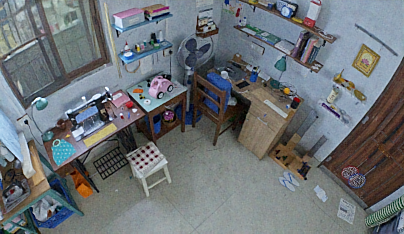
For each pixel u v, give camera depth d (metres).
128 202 1.972
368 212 1.814
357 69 1.355
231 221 1.892
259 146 2.206
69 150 1.463
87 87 1.662
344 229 1.753
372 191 1.691
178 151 2.402
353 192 1.951
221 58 2.690
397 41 0.909
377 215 1.560
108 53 1.665
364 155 1.660
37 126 1.378
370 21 1.040
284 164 2.300
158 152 1.854
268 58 2.116
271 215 1.927
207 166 2.290
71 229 1.717
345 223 1.799
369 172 1.662
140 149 1.855
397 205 1.272
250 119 2.100
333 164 2.070
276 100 1.944
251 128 2.161
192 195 2.062
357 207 1.912
